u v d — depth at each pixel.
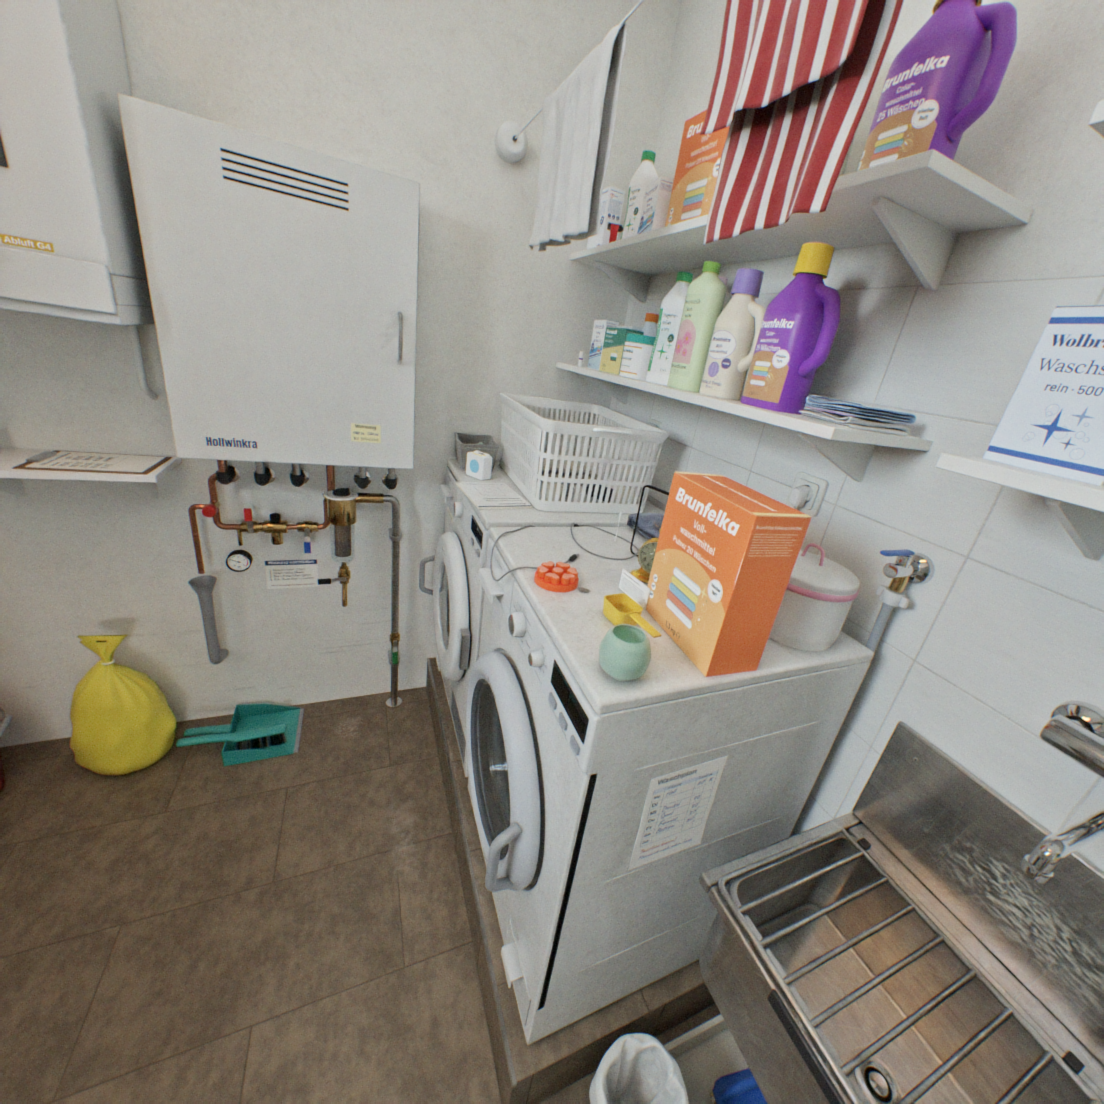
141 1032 0.945
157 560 1.413
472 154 1.324
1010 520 0.695
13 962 1.009
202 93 1.080
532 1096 0.917
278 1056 0.945
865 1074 0.710
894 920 0.727
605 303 1.641
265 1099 0.892
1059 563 0.647
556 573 0.860
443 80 1.237
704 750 0.728
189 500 1.385
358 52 1.154
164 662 1.535
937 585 0.785
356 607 1.722
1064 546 0.642
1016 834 0.683
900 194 0.647
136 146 0.933
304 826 1.371
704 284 1.019
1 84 0.798
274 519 1.420
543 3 1.256
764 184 0.520
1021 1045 0.646
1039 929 0.662
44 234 0.883
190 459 1.346
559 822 0.721
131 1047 0.925
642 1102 0.921
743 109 0.539
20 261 0.875
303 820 1.387
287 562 1.563
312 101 1.156
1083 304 0.621
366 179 1.092
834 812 0.965
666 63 1.425
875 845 0.856
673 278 1.428
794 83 0.448
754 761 0.806
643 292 1.552
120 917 1.109
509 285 1.497
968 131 0.735
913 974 0.773
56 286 0.906
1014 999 0.661
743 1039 0.705
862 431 0.706
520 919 0.916
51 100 0.825
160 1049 0.929
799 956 0.844
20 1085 0.861
